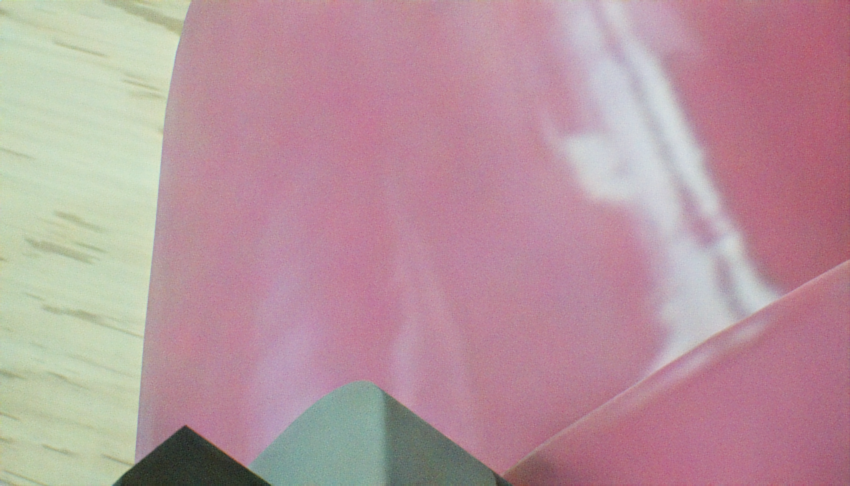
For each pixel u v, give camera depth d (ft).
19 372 0.946
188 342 0.441
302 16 0.470
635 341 0.315
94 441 0.938
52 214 0.915
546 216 0.349
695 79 0.352
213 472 0.240
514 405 0.323
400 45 0.421
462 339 0.343
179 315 0.457
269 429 0.378
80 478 0.948
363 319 0.369
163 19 0.865
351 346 0.367
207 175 0.477
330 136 0.421
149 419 0.461
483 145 0.376
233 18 0.516
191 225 0.474
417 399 0.342
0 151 0.918
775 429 0.254
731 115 0.340
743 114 0.339
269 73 0.468
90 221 0.907
